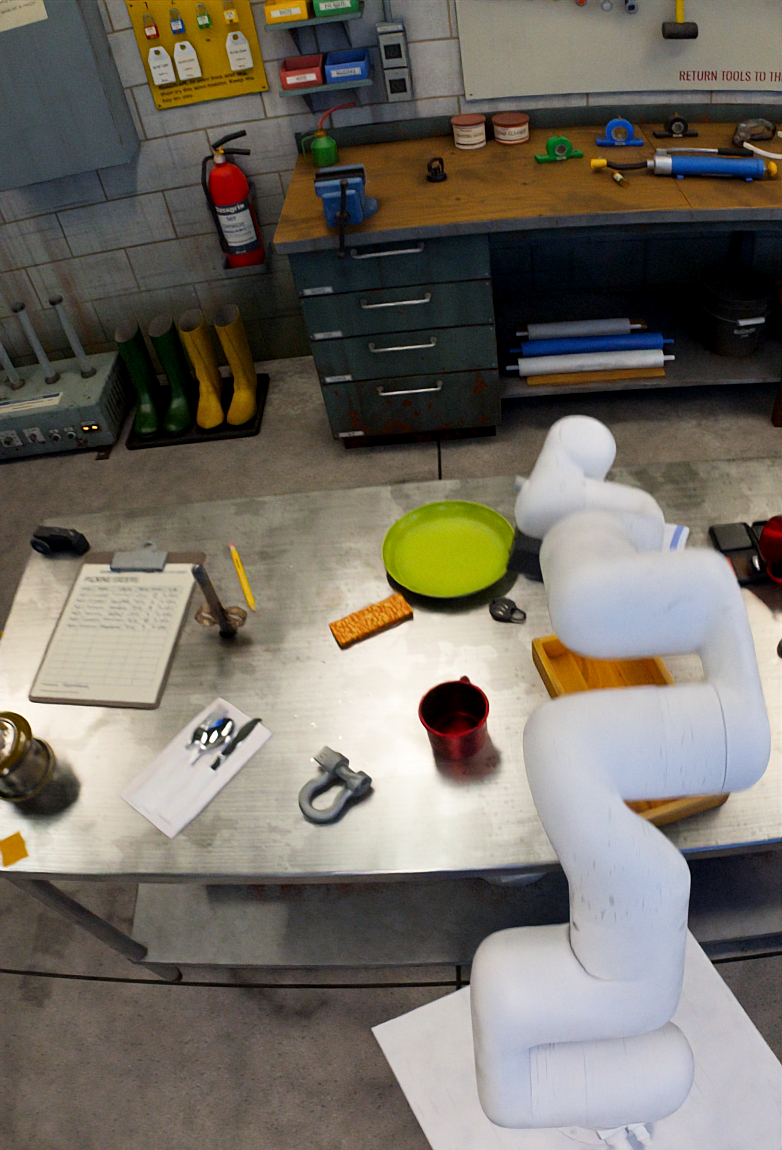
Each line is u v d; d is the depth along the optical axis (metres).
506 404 2.973
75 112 2.303
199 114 2.495
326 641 1.288
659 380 2.670
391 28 2.254
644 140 2.422
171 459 2.984
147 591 1.388
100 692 1.262
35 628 1.369
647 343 2.734
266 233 2.867
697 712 0.572
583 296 3.037
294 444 2.955
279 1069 1.636
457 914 1.616
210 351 2.998
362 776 1.099
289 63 2.354
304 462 2.886
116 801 1.142
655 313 2.925
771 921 1.520
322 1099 1.586
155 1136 1.546
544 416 2.910
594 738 0.570
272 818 1.105
